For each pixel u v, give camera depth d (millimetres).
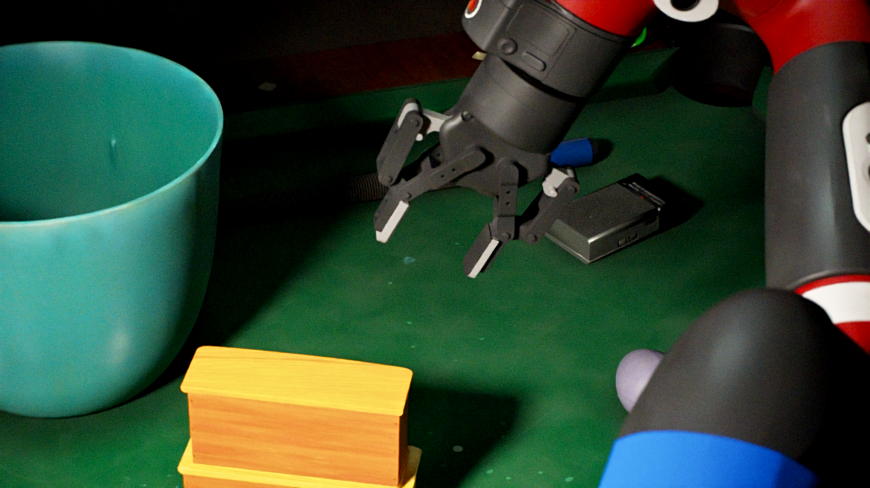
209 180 1378
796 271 980
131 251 1326
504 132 1145
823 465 755
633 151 1858
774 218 1021
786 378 768
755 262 1682
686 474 746
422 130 1175
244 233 1703
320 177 1796
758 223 1742
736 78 2052
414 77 1897
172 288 1386
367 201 1752
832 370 778
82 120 1552
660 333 1580
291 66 1912
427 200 1764
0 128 1539
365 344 1555
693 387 777
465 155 1172
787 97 1064
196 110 1479
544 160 1189
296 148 1840
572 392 1503
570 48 1109
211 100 1443
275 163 1818
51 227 1277
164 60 1491
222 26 3795
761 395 762
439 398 1492
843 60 1058
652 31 2016
